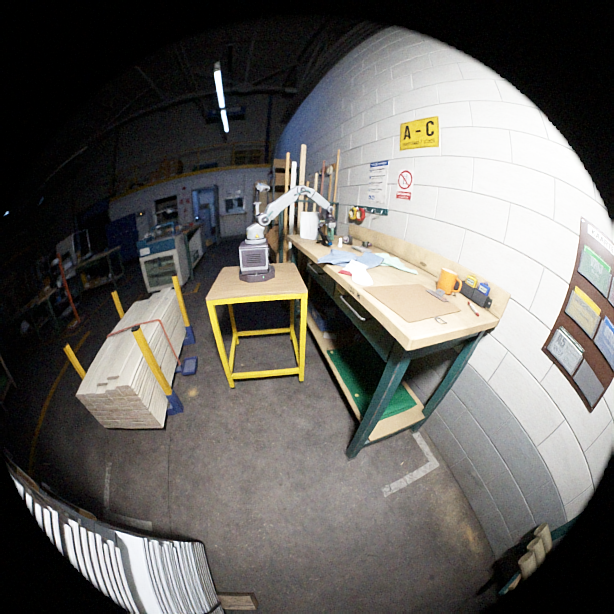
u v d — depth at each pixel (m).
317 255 1.008
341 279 0.762
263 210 3.769
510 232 0.452
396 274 0.844
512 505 0.362
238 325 2.064
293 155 2.918
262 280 1.134
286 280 1.166
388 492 0.838
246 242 1.048
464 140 0.418
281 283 1.126
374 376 1.287
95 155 2.666
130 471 0.743
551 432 0.304
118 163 3.957
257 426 1.177
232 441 1.074
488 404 0.682
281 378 1.516
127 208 4.300
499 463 0.549
